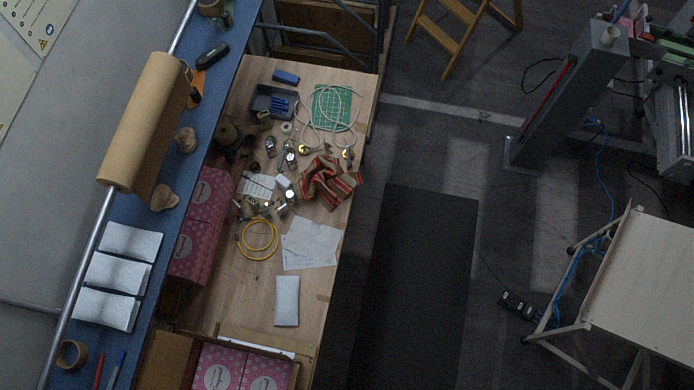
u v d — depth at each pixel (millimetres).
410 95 3164
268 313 1761
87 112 1273
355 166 1982
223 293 1790
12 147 1012
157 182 1444
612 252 1964
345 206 1917
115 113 1413
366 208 2867
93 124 1312
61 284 1287
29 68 1011
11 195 1036
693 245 1816
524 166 2924
